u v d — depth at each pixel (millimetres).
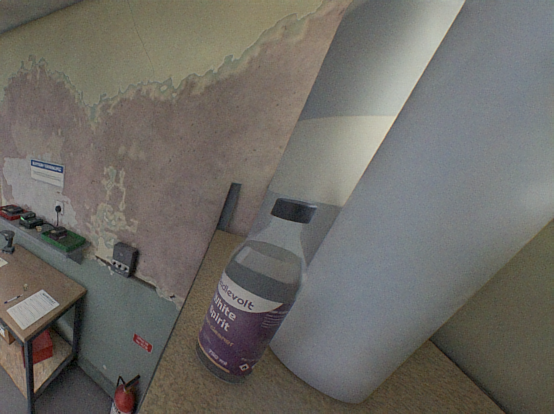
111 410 1507
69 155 1362
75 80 1187
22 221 1568
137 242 1194
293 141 499
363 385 258
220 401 258
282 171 518
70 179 1412
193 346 328
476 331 349
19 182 1823
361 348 246
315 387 284
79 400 1676
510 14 161
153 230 1110
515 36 159
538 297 298
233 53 736
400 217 211
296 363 299
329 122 425
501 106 165
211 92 804
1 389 1688
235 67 742
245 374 266
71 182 1413
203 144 864
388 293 223
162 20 847
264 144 744
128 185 1138
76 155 1324
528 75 156
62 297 1475
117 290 1392
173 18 821
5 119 1720
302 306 295
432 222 196
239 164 804
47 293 1496
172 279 1111
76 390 1741
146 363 1390
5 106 1675
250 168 786
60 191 1508
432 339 405
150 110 965
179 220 1008
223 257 637
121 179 1157
